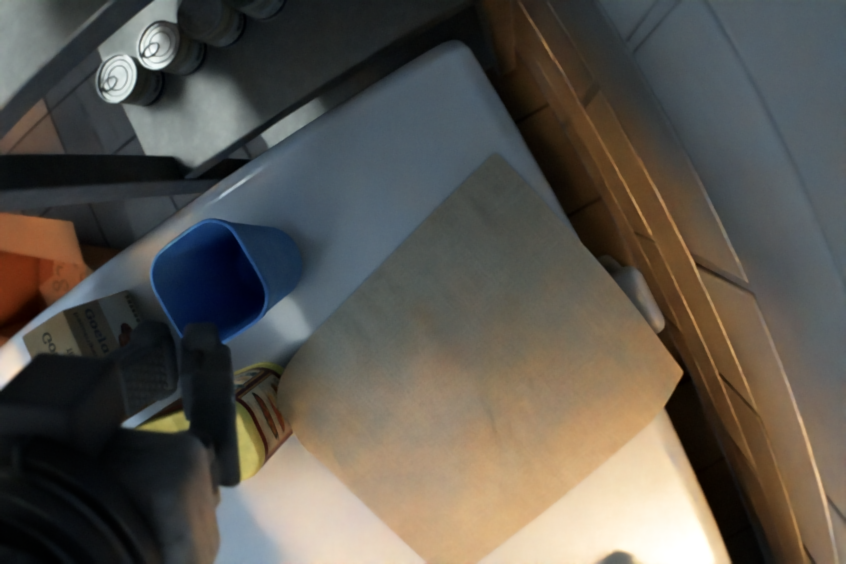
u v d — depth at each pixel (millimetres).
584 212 1261
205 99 723
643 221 870
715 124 357
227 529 498
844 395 331
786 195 299
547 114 1247
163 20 644
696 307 785
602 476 446
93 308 432
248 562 500
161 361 285
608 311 432
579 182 1255
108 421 184
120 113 1380
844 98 187
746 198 371
